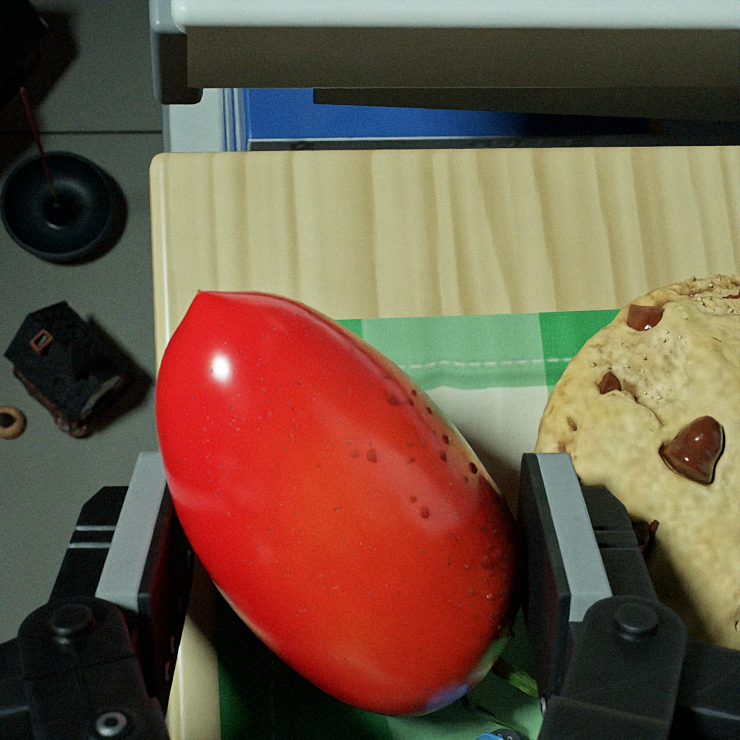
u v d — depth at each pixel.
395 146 0.449
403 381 0.167
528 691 0.186
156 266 0.212
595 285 0.223
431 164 0.224
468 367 0.215
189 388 0.155
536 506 0.172
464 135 0.447
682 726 0.142
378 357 0.167
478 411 0.213
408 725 0.199
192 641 0.198
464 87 0.260
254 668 0.197
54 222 1.121
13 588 1.051
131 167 1.157
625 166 0.230
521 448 0.213
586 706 0.127
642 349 0.207
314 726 0.197
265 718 0.196
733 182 0.233
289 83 0.251
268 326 0.156
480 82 0.257
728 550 0.193
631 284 0.224
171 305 0.210
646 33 0.242
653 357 0.206
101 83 1.172
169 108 0.626
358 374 0.160
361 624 0.161
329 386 0.156
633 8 0.238
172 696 0.196
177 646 0.174
